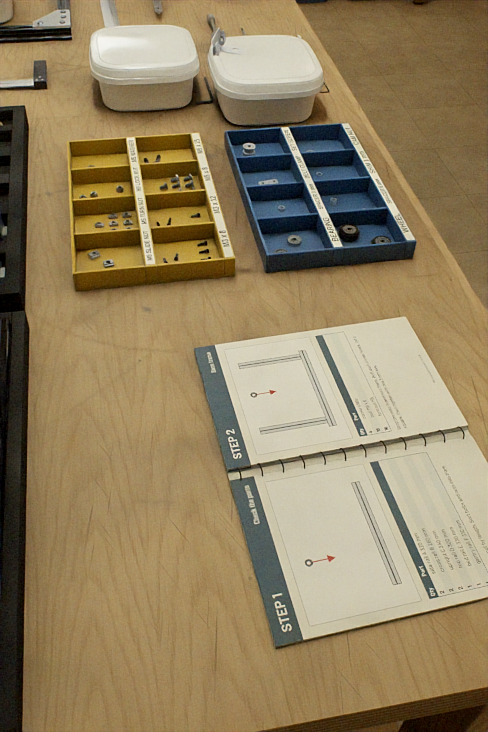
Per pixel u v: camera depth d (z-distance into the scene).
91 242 0.790
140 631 0.507
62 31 1.160
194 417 0.641
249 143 0.931
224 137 0.977
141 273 0.751
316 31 3.406
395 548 0.555
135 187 0.844
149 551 0.550
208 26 1.229
